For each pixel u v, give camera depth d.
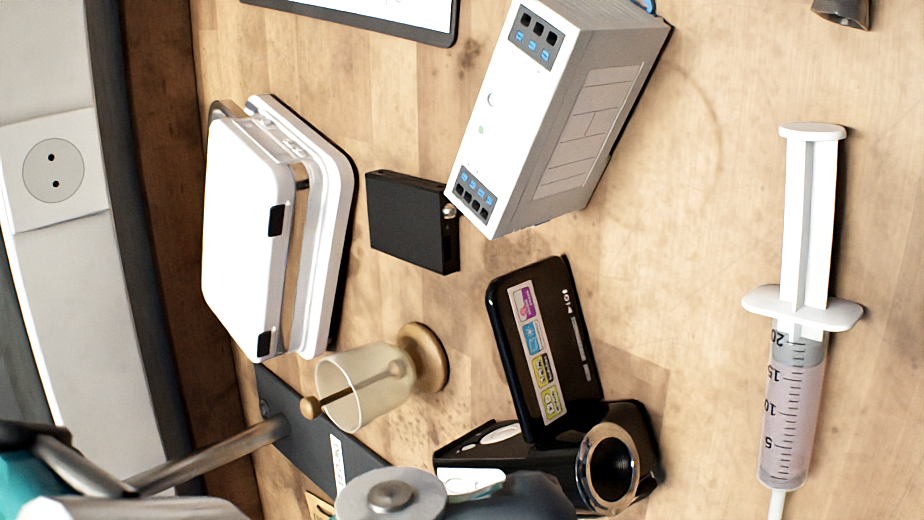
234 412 0.713
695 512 0.306
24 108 0.458
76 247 0.519
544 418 0.302
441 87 0.354
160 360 0.659
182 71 0.570
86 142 0.493
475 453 0.343
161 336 0.653
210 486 0.716
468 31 0.328
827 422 0.246
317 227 0.443
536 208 0.275
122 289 0.558
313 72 0.438
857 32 0.199
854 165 0.214
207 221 0.485
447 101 0.353
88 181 0.503
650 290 0.293
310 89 0.446
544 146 0.246
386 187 0.391
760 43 0.226
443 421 0.439
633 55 0.242
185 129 0.589
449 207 0.361
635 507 0.334
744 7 0.226
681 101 0.257
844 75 0.207
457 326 0.400
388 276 0.438
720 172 0.253
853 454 0.240
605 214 0.300
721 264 0.264
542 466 0.291
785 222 0.225
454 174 0.273
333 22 0.403
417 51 0.359
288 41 0.451
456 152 0.359
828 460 0.249
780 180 0.236
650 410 0.311
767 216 0.244
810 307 0.226
